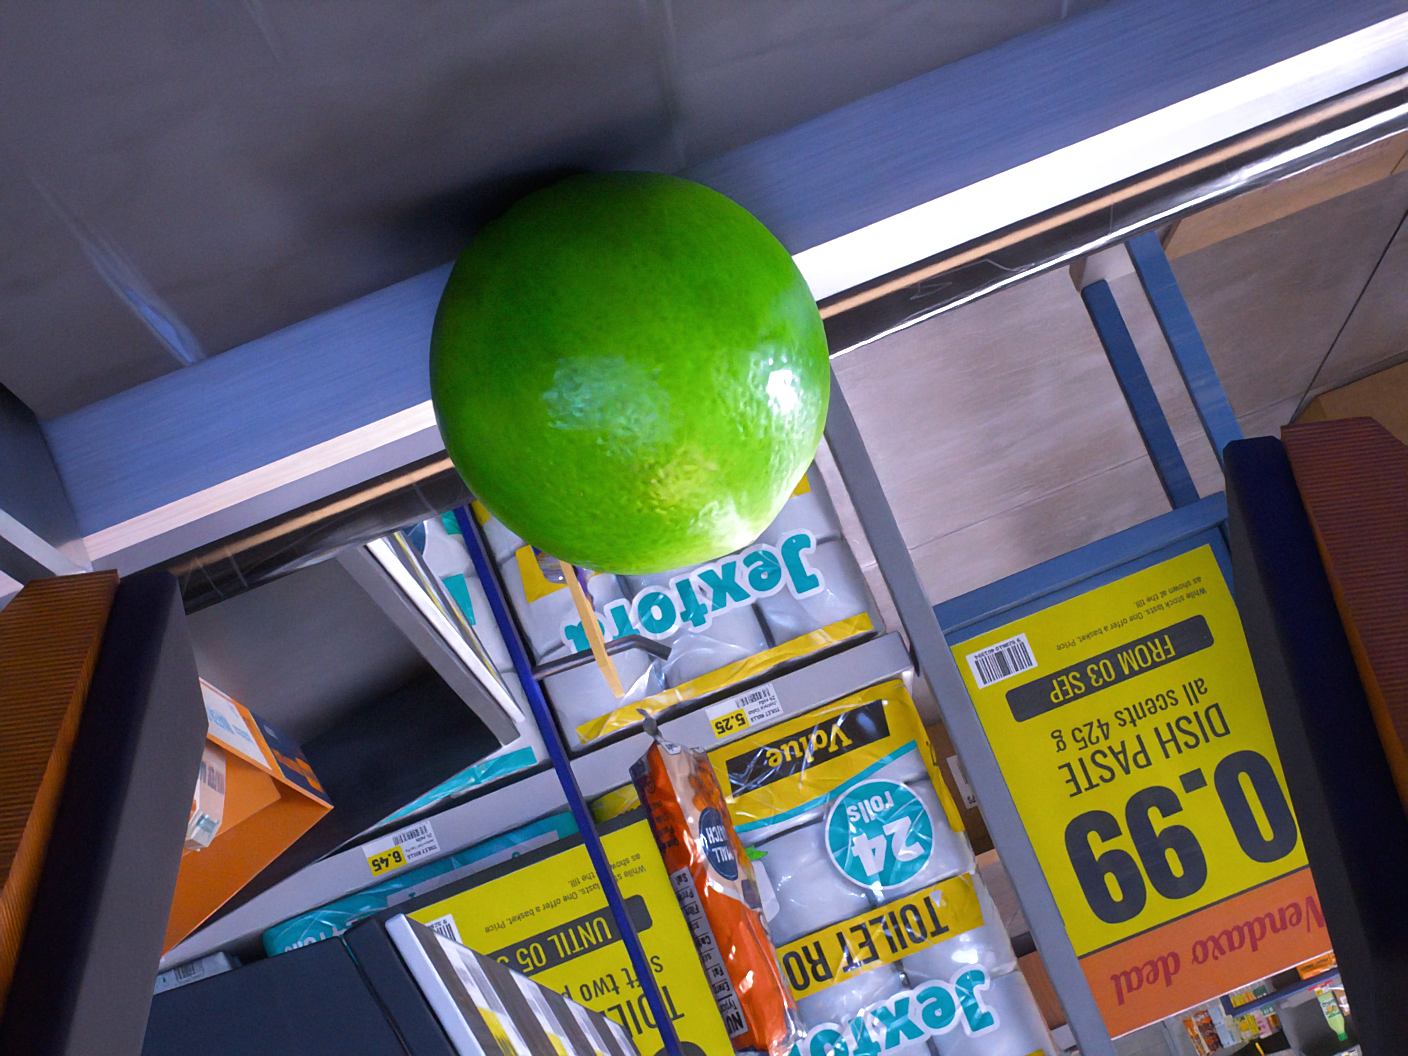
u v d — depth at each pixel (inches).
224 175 19.48
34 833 4.65
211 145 18.94
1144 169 23.85
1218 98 23.10
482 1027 28.16
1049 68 23.11
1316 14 23.10
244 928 149.28
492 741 51.43
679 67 20.74
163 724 5.10
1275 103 23.50
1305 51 23.07
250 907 149.40
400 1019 27.05
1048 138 23.04
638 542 21.29
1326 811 4.45
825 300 23.98
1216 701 156.68
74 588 5.28
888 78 22.58
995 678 157.15
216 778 44.27
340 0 17.66
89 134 18.09
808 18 20.79
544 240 21.14
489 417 21.11
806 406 21.37
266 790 45.70
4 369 21.28
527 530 21.50
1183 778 156.25
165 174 19.10
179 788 5.15
